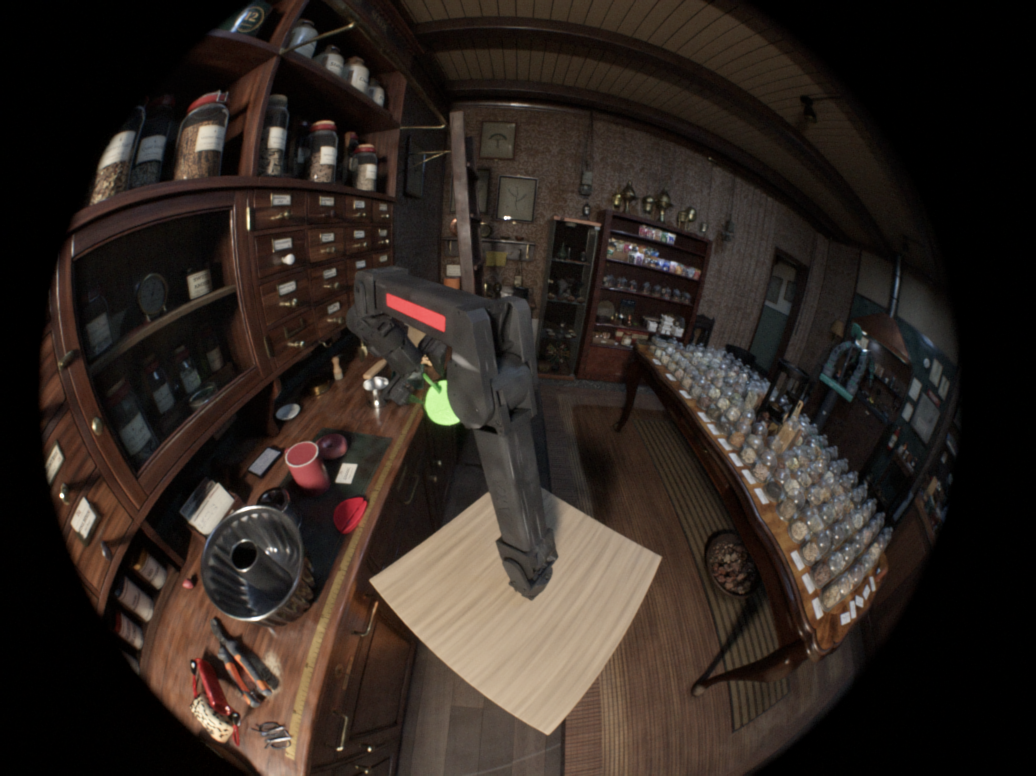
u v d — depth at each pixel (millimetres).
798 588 361
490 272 2828
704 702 466
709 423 1102
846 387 1618
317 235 612
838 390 1687
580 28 615
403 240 1777
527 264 2766
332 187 588
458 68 1246
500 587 415
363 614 437
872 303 1268
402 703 536
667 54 614
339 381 943
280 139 329
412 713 561
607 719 538
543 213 2482
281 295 529
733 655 634
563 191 2345
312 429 705
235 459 545
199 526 307
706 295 2703
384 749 287
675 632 861
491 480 324
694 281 2537
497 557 467
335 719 200
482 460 320
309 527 449
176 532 296
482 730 529
